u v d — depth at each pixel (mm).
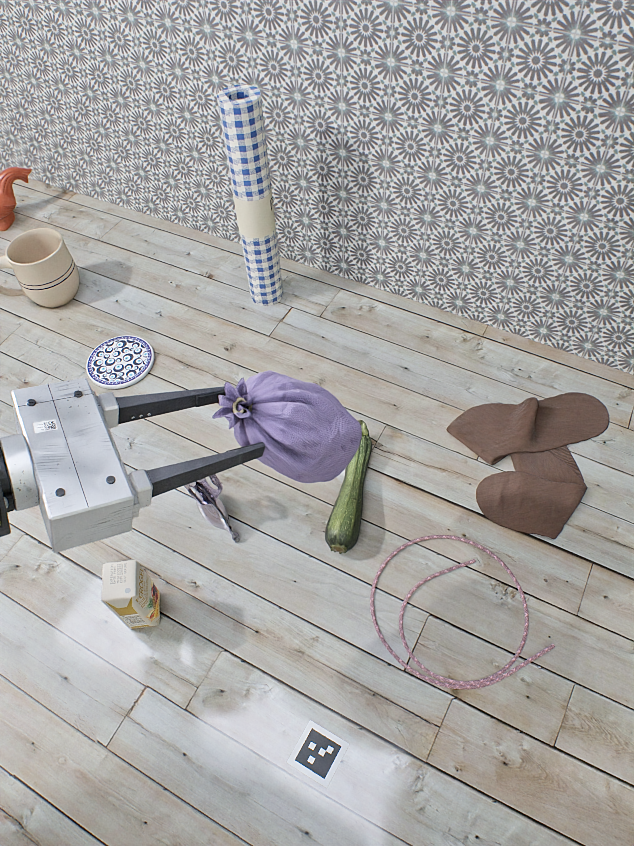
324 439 508
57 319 956
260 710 612
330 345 899
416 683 621
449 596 673
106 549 723
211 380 869
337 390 849
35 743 600
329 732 597
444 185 769
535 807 550
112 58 869
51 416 425
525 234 765
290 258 1011
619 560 688
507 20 590
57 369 894
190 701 620
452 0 600
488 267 831
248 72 781
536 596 668
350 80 722
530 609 660
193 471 447
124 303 970
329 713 608
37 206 1141
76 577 703
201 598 684
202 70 812
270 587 688
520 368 859
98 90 931
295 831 548
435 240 841
